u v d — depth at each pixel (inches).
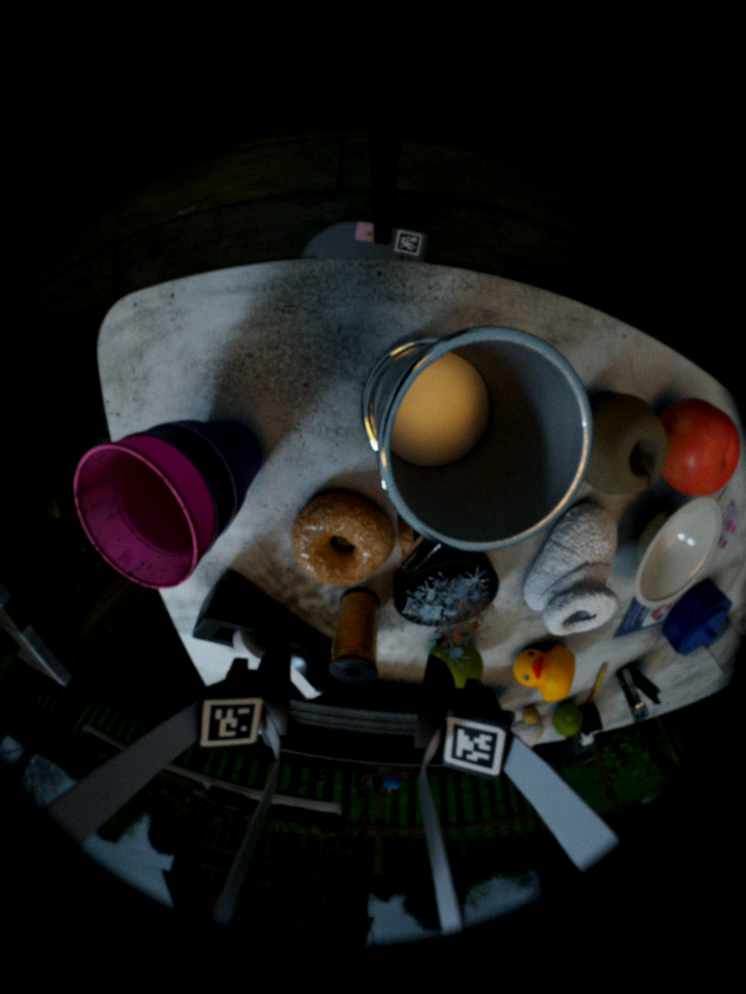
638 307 20.77
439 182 18.22
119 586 32.30
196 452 5.23
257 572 11.44
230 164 17.38
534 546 9.57
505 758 2.53
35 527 38.23
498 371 5.19
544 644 12.35
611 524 7.39
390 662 13.75
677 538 7.84
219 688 2.93
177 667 74.30
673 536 7.99
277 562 11.05
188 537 6.88
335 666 8.78
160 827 380.51
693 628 8.85
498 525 4.47
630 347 5.51
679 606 10.06
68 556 55.89
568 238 18.83
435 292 5.96
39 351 30.06
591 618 7.83
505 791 72.16
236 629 10.35
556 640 12.16
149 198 18.87
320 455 8.71
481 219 20.21
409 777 81.47
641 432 4.73
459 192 18.61
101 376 7.60
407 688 14.58
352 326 6.69
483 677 14.03
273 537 10.46
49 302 25.50
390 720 17.31
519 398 4.99
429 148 15.39
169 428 5.38
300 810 46.10
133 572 5.70
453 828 63.21
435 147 15.17
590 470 6.12
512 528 4.21
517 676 11.84
